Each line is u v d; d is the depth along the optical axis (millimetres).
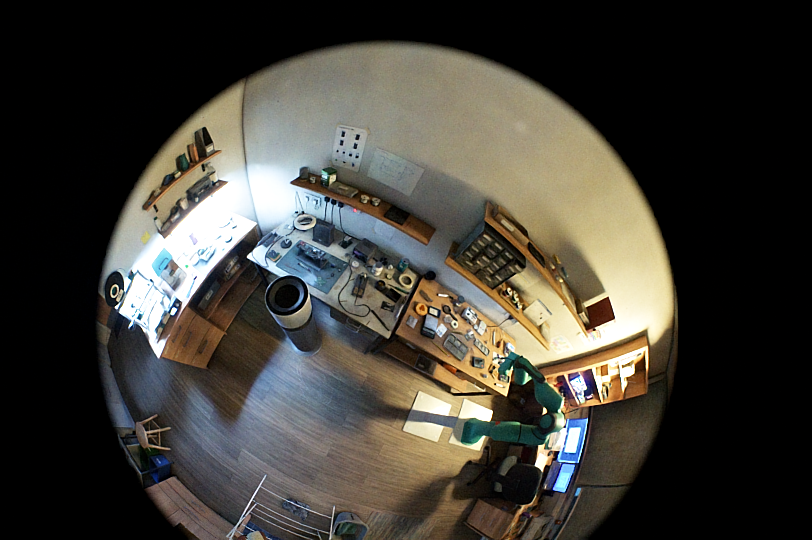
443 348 1256
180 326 776
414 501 1485
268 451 1288
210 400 1225
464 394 1817
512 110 234
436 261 1266
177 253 775
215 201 869
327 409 1599
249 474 1123
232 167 779
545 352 1437
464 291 1386
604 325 612
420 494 1531
